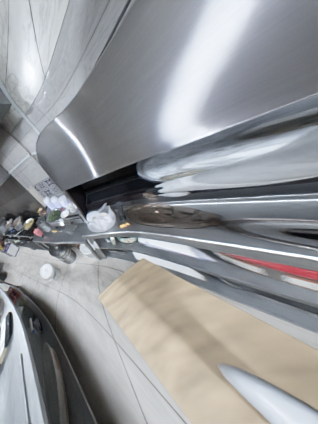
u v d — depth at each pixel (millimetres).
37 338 1053
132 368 831
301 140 259
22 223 2311
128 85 308
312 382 382
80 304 1071
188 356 416
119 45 290
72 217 1132
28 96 683
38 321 1072
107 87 316
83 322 998
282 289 604
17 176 1534
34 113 780
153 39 282
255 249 439
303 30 280
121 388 838
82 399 808
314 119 474
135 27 280
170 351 425
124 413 824
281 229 448
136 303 475
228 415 389
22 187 1738
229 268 645
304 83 306
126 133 364
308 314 707
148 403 795
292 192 483
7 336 751
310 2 270
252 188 512
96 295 1029
